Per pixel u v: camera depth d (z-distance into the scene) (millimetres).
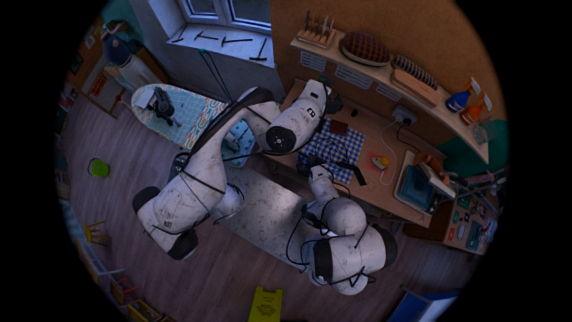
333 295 1515
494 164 603
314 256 357
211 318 1414
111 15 907
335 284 380
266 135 404
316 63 945
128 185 1884
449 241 937
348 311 1431
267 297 1385
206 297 1511
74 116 2357
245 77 1427
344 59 620
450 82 538
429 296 1160
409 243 1631
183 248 352
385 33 563
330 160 1022
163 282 1532
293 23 745
